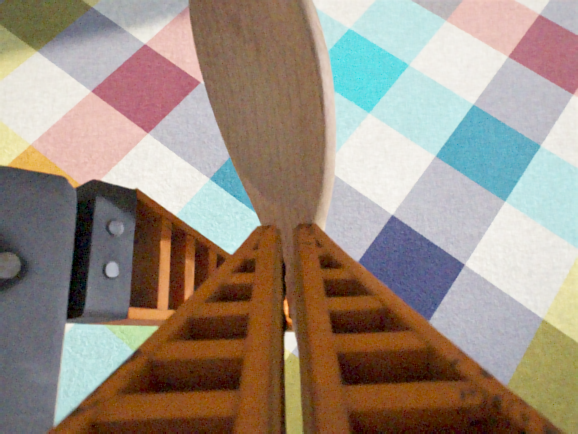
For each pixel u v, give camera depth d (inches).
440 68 17.79
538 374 13.86
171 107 16.68
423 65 17.81
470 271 14.92
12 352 3.83
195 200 15.43
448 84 17.53
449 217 15.57
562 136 16.91
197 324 2.51
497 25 18.68
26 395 3.84
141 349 2.20
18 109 16.40
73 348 13.59
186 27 18.01
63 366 13.40
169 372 2.16
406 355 2.13
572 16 19.01
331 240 3.42
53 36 17.60
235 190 15.61
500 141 16.72
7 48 17.32
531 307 14.58
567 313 14.56
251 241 3.48
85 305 4.57
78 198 5.16
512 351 14.07
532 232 15.50
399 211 15.58
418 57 17.94
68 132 16.15
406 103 17.15
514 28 18.66
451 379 2.00
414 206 15.67
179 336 2.38
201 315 2.50
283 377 2.47
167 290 5.35
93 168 15.69
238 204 15.44
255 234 3.62
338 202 15.61
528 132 16.91
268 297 2.63
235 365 2.15
